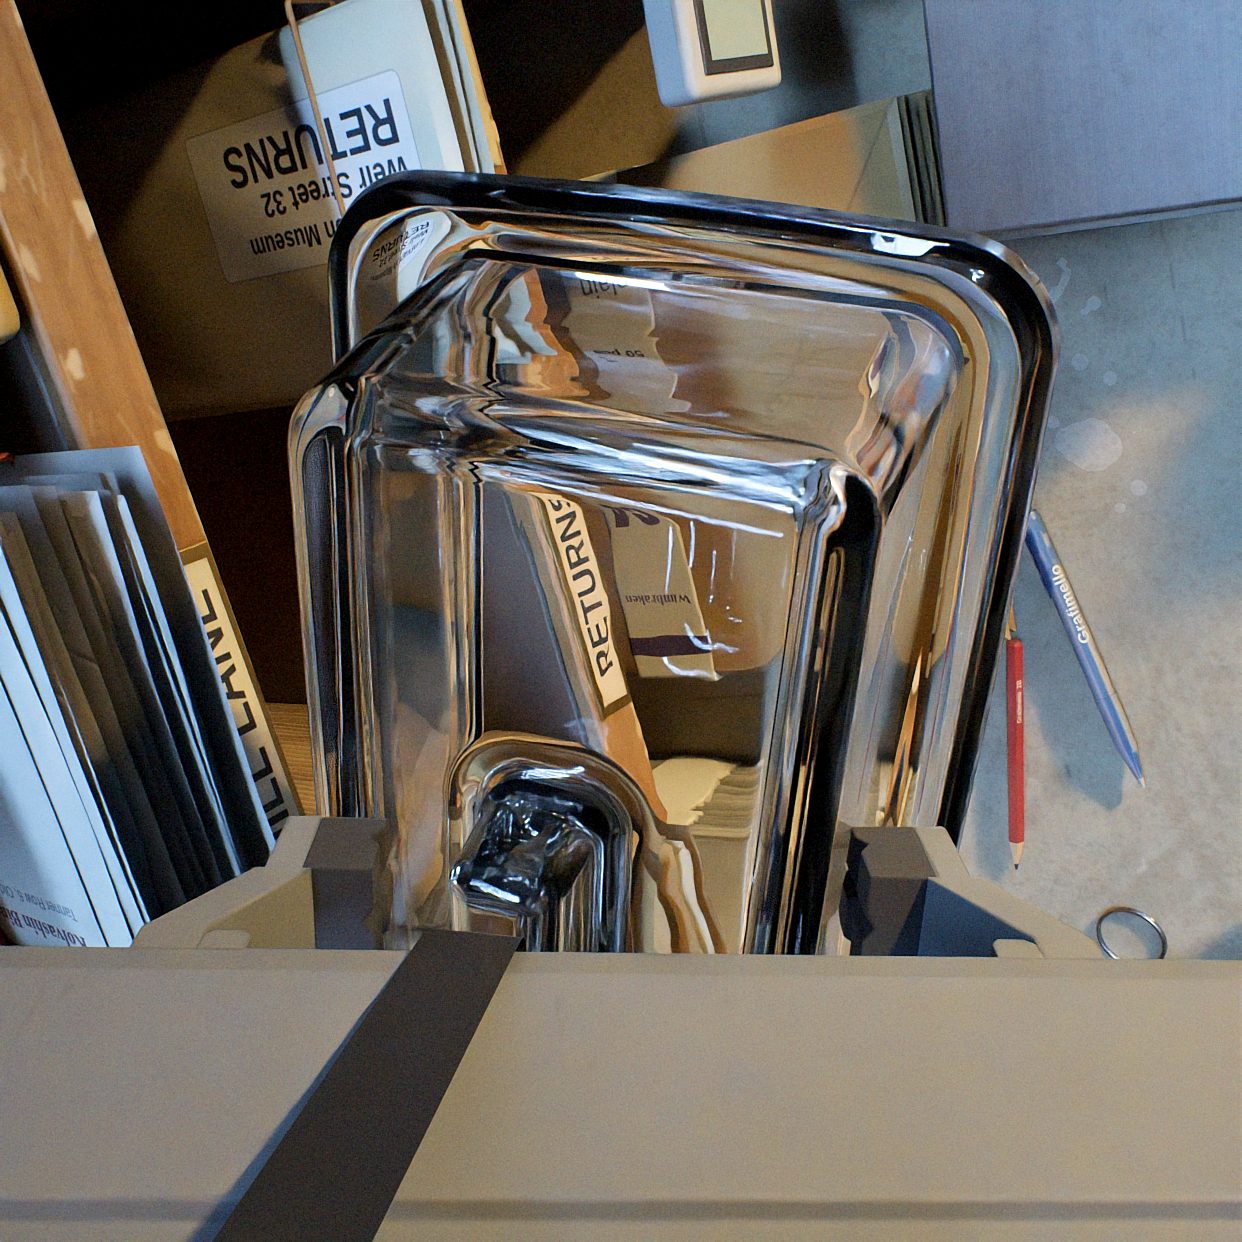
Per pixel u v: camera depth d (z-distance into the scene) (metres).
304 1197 0.098
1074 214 0.445
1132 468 0.509
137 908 0.276
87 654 0.273
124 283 0.484
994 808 0.610
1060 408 0.517
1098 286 0.491
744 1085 0.125
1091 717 0.561
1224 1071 0.130
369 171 0.386
